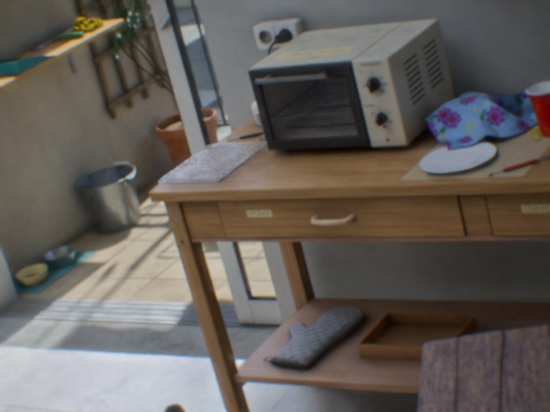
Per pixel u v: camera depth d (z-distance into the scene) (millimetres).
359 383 3252
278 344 3558
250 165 3292
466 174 2877
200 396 3981
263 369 3444
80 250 5410
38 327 4770
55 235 5465
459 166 2915
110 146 5769
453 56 3344
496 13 3237
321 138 3205
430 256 3631
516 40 3241
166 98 6105
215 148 3433
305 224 3111
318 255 3820
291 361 3403
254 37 3616
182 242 3318
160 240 5294
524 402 2632
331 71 3111
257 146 3364
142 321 4591
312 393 3832
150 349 4373
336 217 3059
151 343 4414
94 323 4683
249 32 3617
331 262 3807
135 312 4678
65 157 5526
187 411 3913
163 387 4095
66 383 4284
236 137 3538
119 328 4591
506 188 2789
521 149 2938
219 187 3194
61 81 5514
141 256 5181
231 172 3232
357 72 3081
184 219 3292
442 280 3644
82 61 5626
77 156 5589
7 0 5257
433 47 3221
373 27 3320
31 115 5361
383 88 3065
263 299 4282
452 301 3544
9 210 5246
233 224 3219
